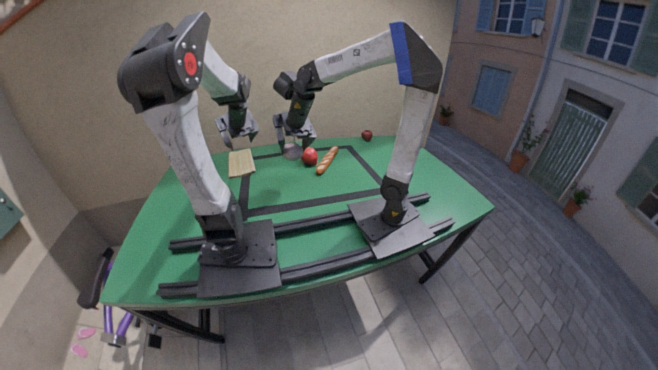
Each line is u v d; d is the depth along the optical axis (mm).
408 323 894
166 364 455
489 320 816
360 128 1157
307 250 430
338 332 856
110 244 870
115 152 585
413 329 859
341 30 721
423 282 1080
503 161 3412
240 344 708
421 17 734
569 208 1721
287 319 889
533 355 497
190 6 388
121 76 79
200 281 285
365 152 890
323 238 463
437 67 210
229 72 272
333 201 582
